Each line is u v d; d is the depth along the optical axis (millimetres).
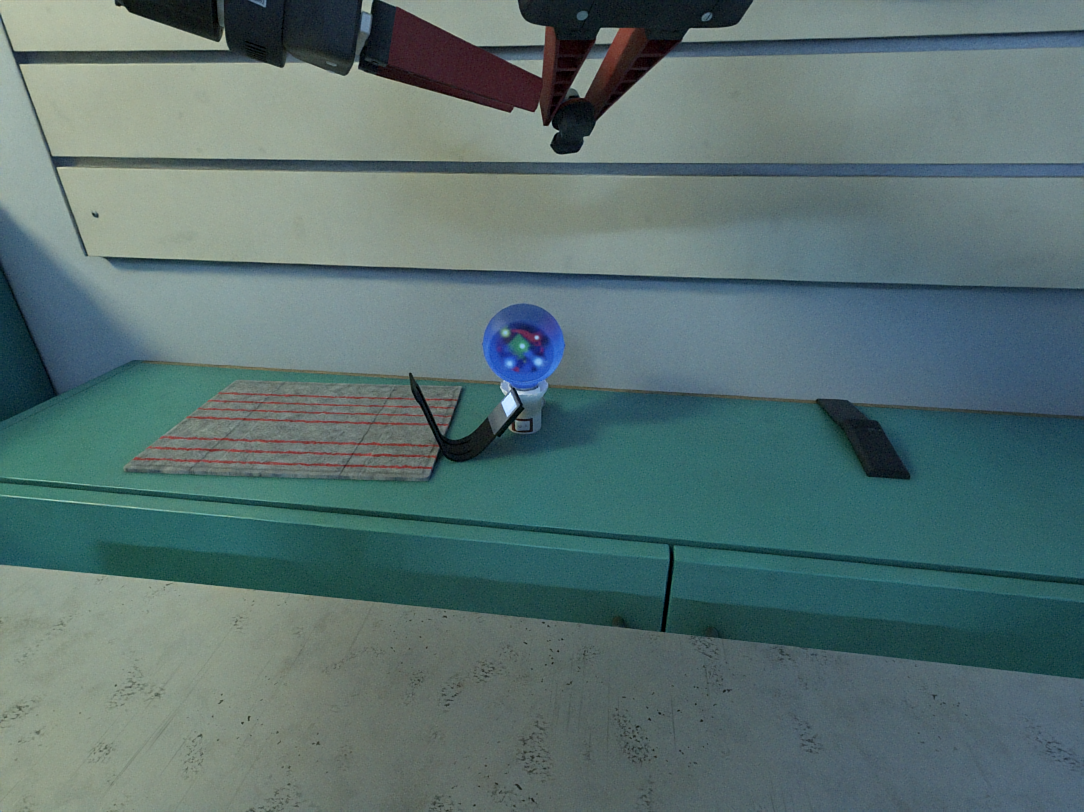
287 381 707
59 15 592
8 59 638
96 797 257
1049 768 268
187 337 762
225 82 596
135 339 776
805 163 551
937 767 268
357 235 647
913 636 430
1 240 739
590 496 497
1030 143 518
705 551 440
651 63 367
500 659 320
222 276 715
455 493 502
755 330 647
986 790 259
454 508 482
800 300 625
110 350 790
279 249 668
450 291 680
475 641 331
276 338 743
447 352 715
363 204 630
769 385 673
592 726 285
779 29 508
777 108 534
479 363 716
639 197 585
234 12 321
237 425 606
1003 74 500
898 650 438
